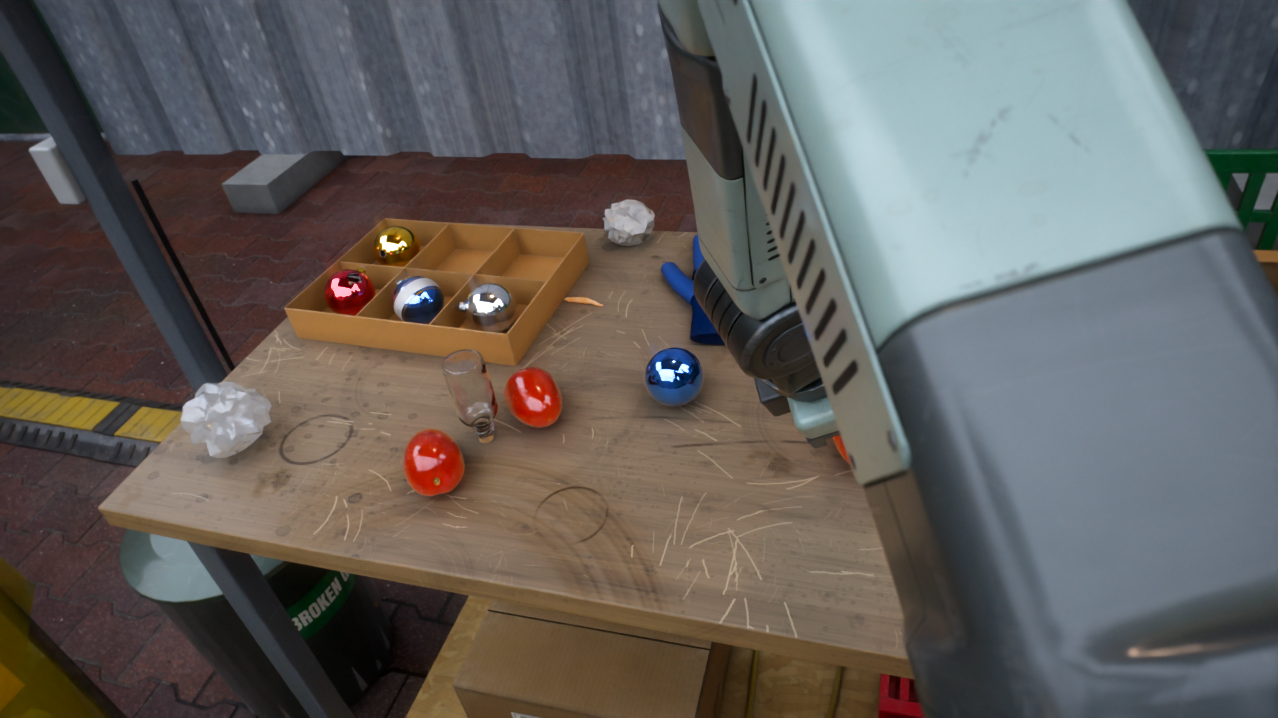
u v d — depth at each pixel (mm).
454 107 1134
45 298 3042
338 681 1513
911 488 161
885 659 602
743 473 753
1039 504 142
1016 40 163
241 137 1296
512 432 837
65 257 3296
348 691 1542
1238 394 143
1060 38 162
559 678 1177
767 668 1331
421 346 957
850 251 163
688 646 1197
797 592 648
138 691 1650
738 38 196
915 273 154
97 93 1306
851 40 166
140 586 1293
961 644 152
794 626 625
